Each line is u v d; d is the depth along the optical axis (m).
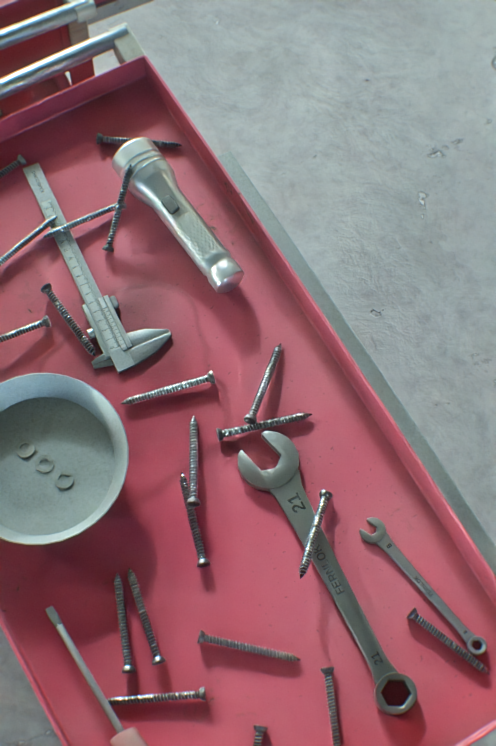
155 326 0.964
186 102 1.971
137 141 0.987
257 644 0.856
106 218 1.007
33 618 0.863
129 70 1.053
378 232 1.865
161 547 0.886
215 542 0.888
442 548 0.886
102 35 1.054
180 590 0.873
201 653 0.853
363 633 0.850
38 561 0.881
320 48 2.023
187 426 0.927
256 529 0.893
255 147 1.932
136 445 0.921
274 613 0.866
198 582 0.875
